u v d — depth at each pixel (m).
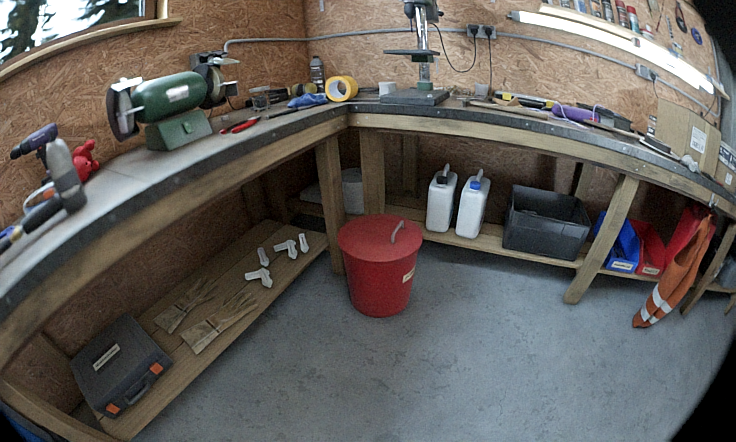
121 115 0.531
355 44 1.437
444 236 1.271
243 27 1.098
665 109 0.498
